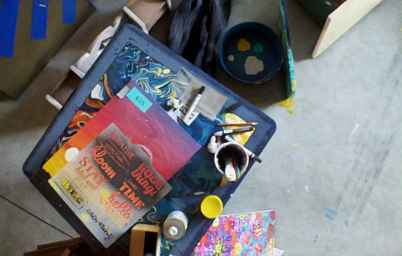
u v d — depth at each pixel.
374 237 1.723
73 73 1.659
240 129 1.187
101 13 1.820
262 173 1.751
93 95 1.210
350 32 1.817
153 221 1.174
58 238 1.718
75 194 1.130
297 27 1.817
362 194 1.743
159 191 1.148
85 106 1.207
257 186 1.745
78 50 1.802
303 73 1.796
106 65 1.219
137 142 1.167
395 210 1.736
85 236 1.112
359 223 1.730
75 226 1.115
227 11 1.774
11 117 1.771
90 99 1.209
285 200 1.740
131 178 1.148
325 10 1.656
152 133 1.174
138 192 1.143
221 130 1.201
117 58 1.222
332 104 1.783
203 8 1.778
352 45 1.811
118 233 1.120
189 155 1.171
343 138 1.768
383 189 1.745
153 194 1.147
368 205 1.738
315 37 1.813
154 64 1.220
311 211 1.735
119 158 1.155
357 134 1.770
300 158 1.758
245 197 1.741
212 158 1.193
